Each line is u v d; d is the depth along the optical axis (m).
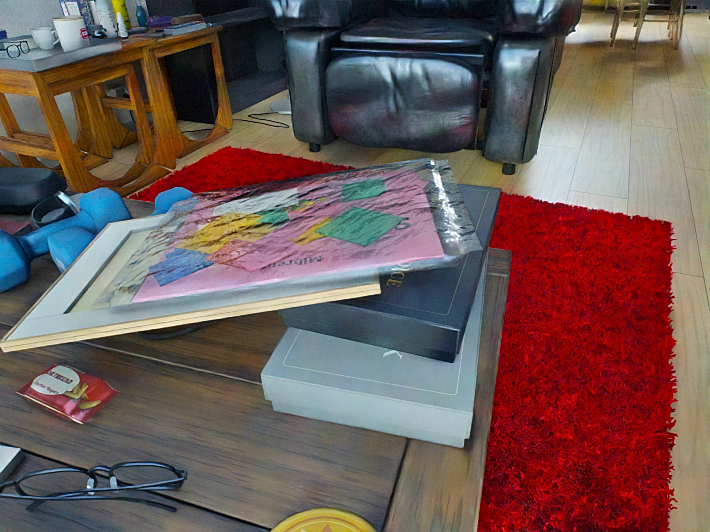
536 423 0.929
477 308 0.491
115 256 0.560
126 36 1.747
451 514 0.371
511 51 1.638
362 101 1.858
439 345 0.419
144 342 0.539
